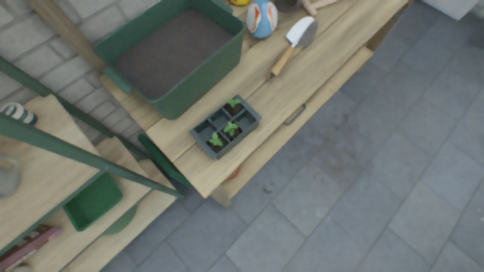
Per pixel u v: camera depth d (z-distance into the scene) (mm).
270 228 1324
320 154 1501
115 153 980
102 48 589
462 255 1273
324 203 1380
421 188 1417
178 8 691
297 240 1300
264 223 1334
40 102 666
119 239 1190
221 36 673
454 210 1367
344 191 1408
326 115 1614
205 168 591
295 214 1354
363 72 1762
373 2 836
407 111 1629
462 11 1905
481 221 1343
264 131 633
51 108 659
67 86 730
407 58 1817
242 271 1239
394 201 1386
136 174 776
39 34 583
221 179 580
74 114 786
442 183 1429
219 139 574
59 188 570
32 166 592
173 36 667
